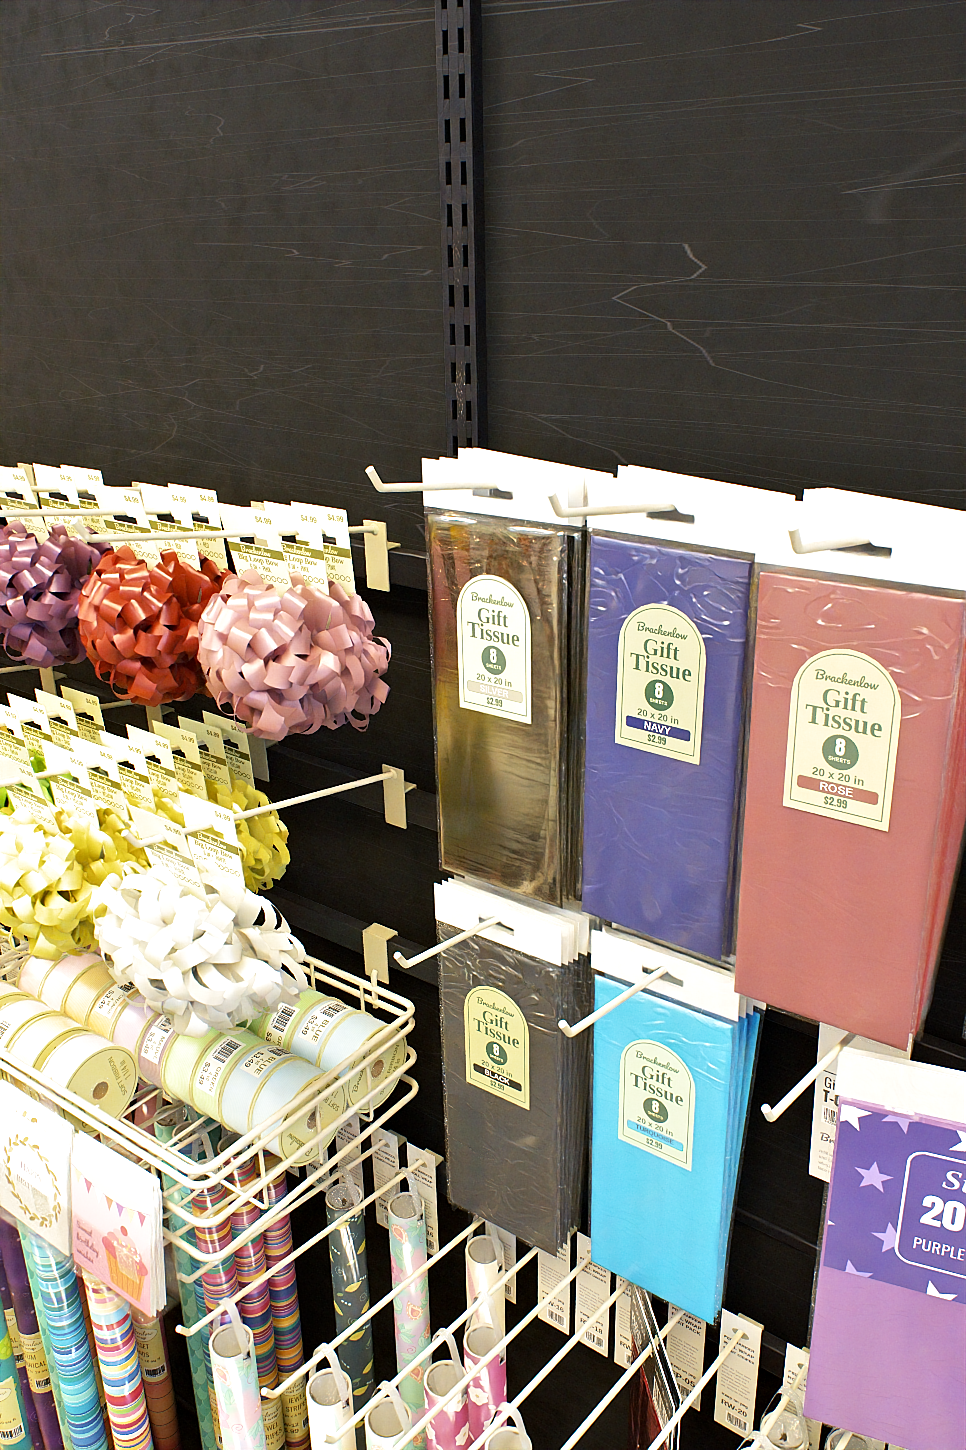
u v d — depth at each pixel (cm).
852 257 68.5
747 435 75.5
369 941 107.9
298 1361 133.5
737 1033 82.2
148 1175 90.7
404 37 81.1
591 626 77.3
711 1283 89.8
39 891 90.4
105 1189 93.3
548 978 87.7
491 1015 92.4
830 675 65.2
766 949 73.3
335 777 104.0
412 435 91.4
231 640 81.2
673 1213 89.8
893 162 65.7
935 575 60.5
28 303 113.7
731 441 76.3
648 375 78.3
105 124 100.3
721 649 72.3
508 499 79.0
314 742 109.1
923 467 69.8
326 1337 140.9
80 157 103.3
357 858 110.6
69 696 110.4
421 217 84.8
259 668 81.7
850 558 62.7
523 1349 119.0
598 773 80.7
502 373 84.8
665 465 79.6
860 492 72.4
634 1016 85.9
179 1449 150.0
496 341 84.3
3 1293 141.0
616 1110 89.9
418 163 83.5
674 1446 91.0
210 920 79.8
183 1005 81.5
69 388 114.1
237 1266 123.7
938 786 63.8
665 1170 88.9
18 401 119.4
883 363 69.3
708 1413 106.0
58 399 115.6
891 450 70.6
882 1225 75.8
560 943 86.1
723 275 73.2
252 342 98.2
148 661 90.1
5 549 97.5
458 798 88.1
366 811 107.9
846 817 67.3
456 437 88.5
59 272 109.7
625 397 79.7
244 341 98.7
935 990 79.9
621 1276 95.4
